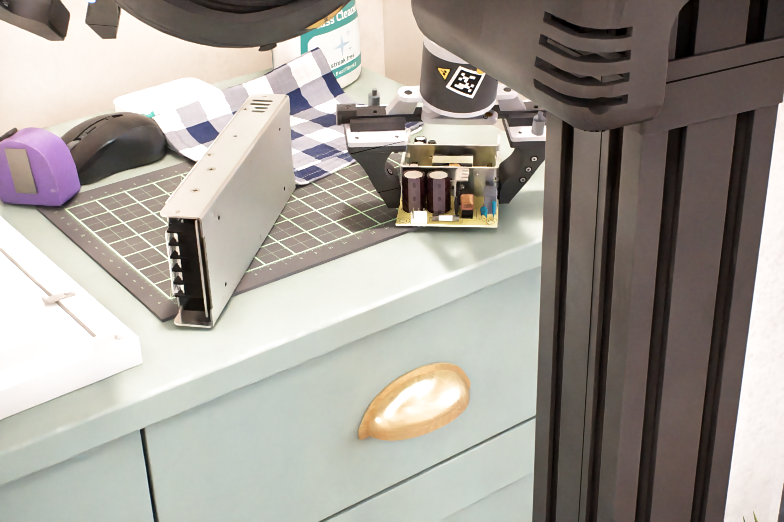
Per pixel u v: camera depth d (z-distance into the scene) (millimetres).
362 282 869
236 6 351
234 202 840
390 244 917
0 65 1109
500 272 906
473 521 1034
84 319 796
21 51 1116
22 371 745
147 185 1012
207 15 349
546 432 542
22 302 823
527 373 990
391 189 940
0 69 1110
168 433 792
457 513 1017
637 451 495
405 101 892
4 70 1113
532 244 916
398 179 951
